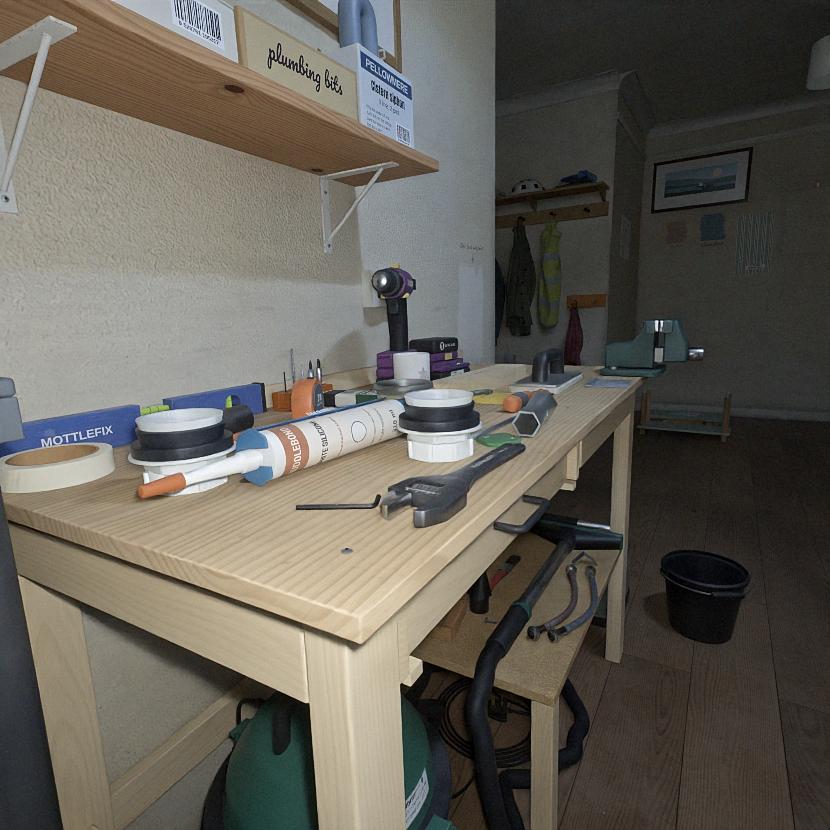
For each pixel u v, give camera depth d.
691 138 4.329
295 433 0.519
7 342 0.634
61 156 0.670
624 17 2.749
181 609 0.430
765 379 4.375
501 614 1.086
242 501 0.471
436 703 1.002
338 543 0.378
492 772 0.829
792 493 2.706
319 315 1.104
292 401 0.782
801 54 3.268
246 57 0.661
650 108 4.008
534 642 0.993
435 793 0.708
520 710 1.307
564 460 0.865
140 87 0.647
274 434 0.504
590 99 3.516
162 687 0.849
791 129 4.008
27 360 0.653
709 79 3.556
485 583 1.082
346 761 0.360
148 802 0.779
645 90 3.684
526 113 3.736
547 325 3.820
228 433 0.531
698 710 1.294
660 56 3.194
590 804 1.062
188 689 0.892
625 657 1.491
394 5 1.223
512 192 3.706
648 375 1.174
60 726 0.648
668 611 1.635
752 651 1.505
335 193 1.121
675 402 4.748
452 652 0.971
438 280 1.541
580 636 1.007
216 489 0.506
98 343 0.723
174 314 0.817
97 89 0.651
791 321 4.217
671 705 1.312
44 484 0.518
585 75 3.404
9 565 0.346
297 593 0.312
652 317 4.714
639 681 1.396
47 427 0.617
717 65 3.354
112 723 0.783
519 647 0.980
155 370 0.797
